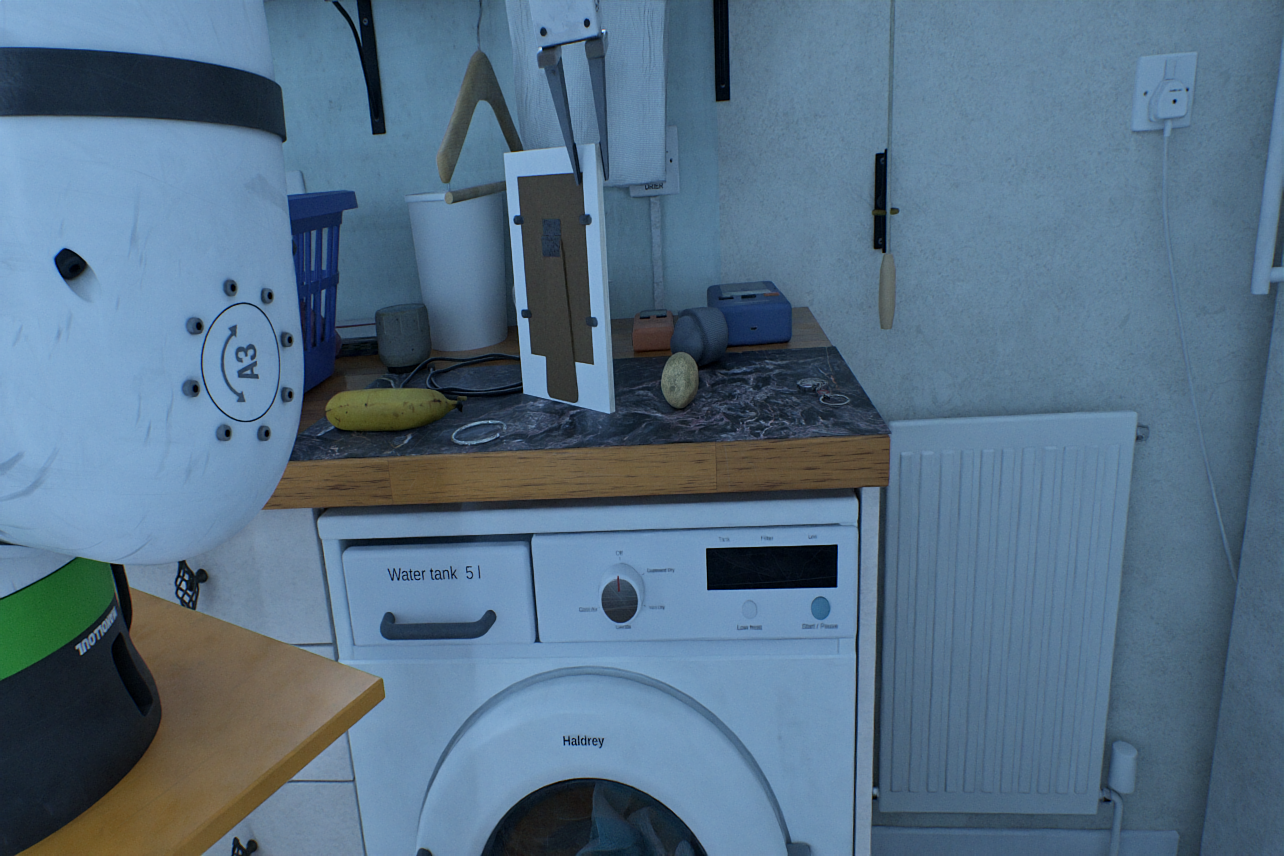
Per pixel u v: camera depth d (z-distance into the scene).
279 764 0.416
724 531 0.802
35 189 0.233
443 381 1.051
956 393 1.326
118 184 0.242
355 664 0.885
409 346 1.094
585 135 1.040
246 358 0.278
